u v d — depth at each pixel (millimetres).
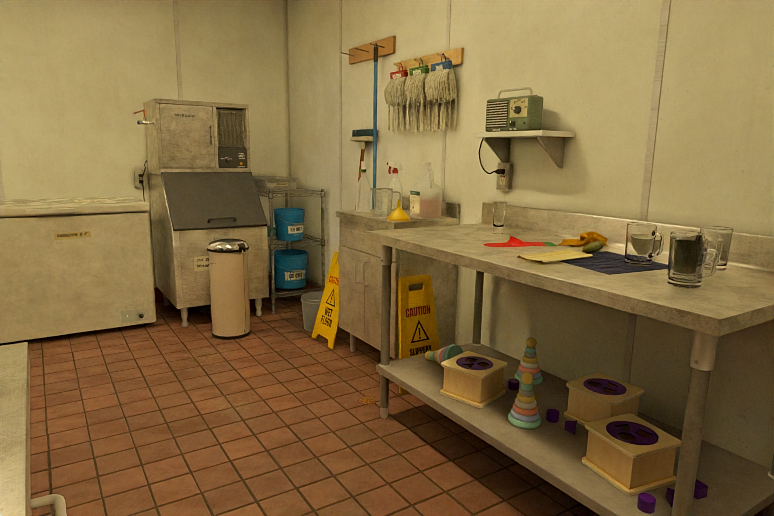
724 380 1866
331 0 3929
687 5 1855
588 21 2182
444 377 2210
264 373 3046
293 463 2171
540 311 2534
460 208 2944
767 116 1685
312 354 3346
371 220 2906
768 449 1769
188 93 4285
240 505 1908
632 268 1692
